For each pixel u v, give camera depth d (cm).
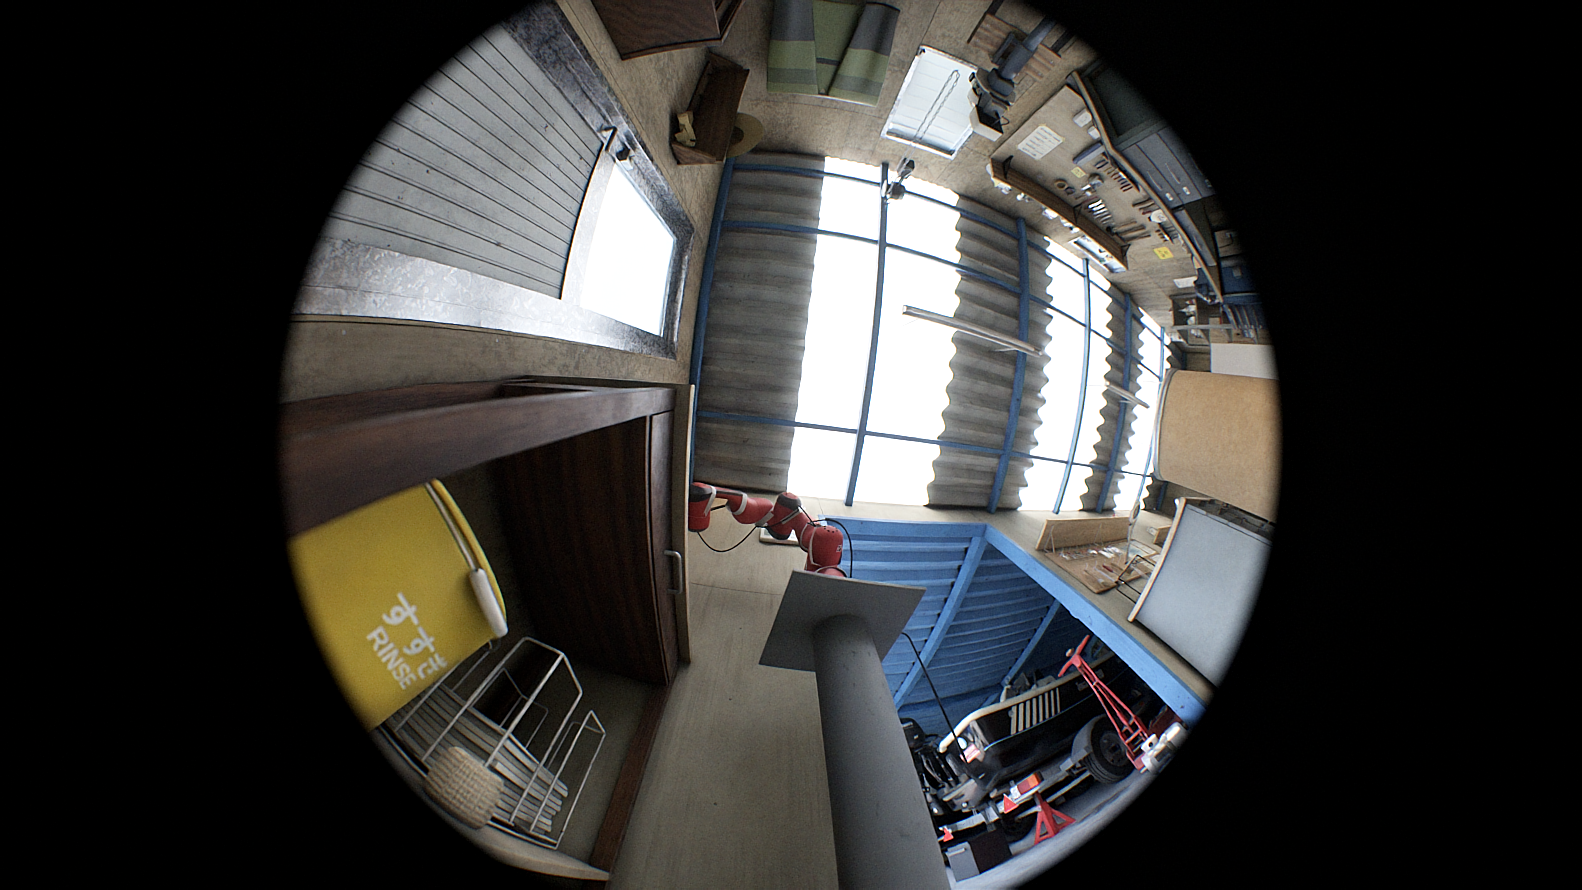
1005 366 201.9
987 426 219.2
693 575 116.5
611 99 43.2
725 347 205.9
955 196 172.6
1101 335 187.3
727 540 150.1
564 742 35.4
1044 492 234.2
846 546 242.8
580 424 26.4
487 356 42.7
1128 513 223.3
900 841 12.7
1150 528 147.7
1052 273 189.1
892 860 10.3
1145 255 104.7
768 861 19.5
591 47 23.0
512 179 34.7
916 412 219.1
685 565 64.1
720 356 211.9
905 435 212.4
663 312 150.3
